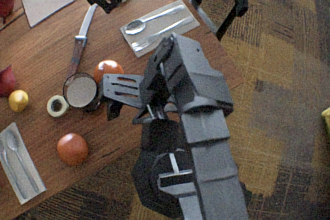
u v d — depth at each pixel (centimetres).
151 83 33.3
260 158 138.4
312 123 145.6
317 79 151.8
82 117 60.5
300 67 151.6
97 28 64.8
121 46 64.4
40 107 59.8
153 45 64.9
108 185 128.5
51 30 63.5
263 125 141.9
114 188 128.5
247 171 136.5
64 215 123.0
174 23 66.5
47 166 57.5
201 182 22.6
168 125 34.2
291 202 135.6
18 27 62.8
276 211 133.9
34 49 62.2
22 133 58.1
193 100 26.2
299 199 136.4
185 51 29.6
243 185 60.3
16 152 55.5
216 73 30.5
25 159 56.7
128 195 128.6
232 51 148.0
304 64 152.4
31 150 57.7
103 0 47.0
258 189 135.3
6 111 58.5
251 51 149.4
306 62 153.0
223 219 20.7
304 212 135.2
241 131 140.0
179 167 52.5
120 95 38.8
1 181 55.1
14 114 58.7
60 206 123.6
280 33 154.5
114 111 39.8
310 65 153.0
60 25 64.0
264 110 143.5
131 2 67.0
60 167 57.8
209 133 24.7
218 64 66.1
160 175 48.5
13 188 54.9
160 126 33.5
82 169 58.3
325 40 159.4
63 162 58.1
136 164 58.9
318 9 165.1
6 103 58.9
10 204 54.3
